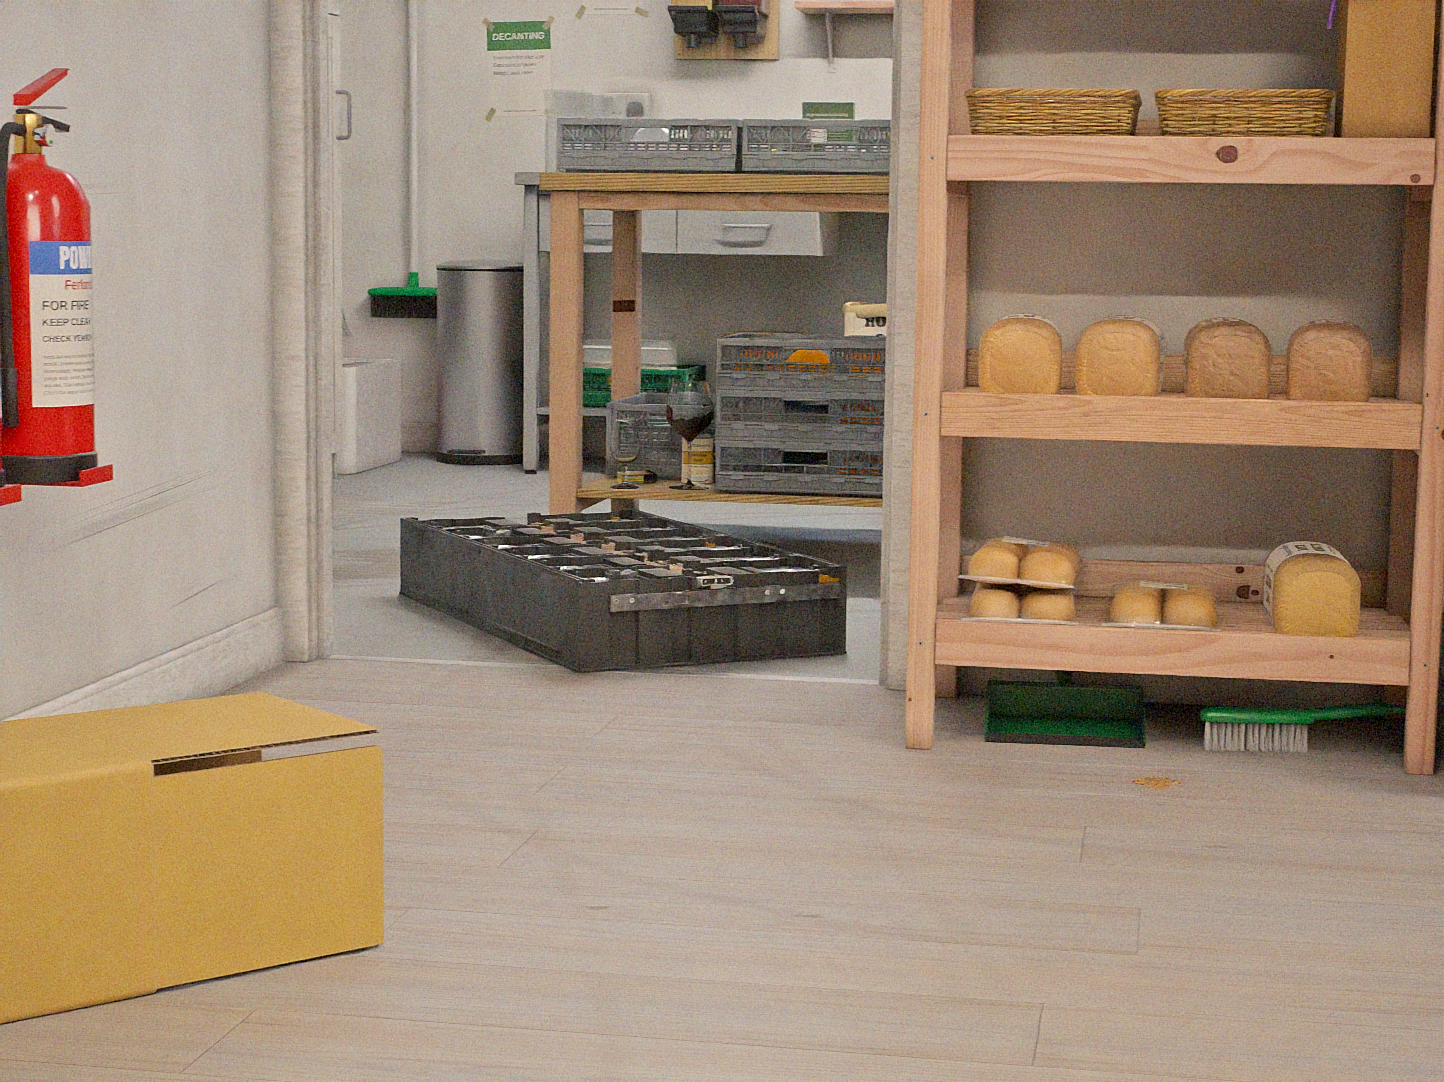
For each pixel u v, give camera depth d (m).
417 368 8.047
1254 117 3.397
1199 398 3.422
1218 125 3.409
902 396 3.940
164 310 3.672
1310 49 3.774
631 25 7.778
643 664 4.164
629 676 4.099
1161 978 2.477
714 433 5.687
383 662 4.198
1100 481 3.914
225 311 3.908
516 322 7.648
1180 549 3.905
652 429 5.713
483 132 7.908
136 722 2.527
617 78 7.807
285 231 4.093
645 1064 2.203
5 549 3.198
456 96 7.909
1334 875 2.885
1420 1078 2.193
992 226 3.895
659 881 2.819
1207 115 3.409
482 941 2.573
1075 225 3.871
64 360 2.991
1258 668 3.452
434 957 2.515
